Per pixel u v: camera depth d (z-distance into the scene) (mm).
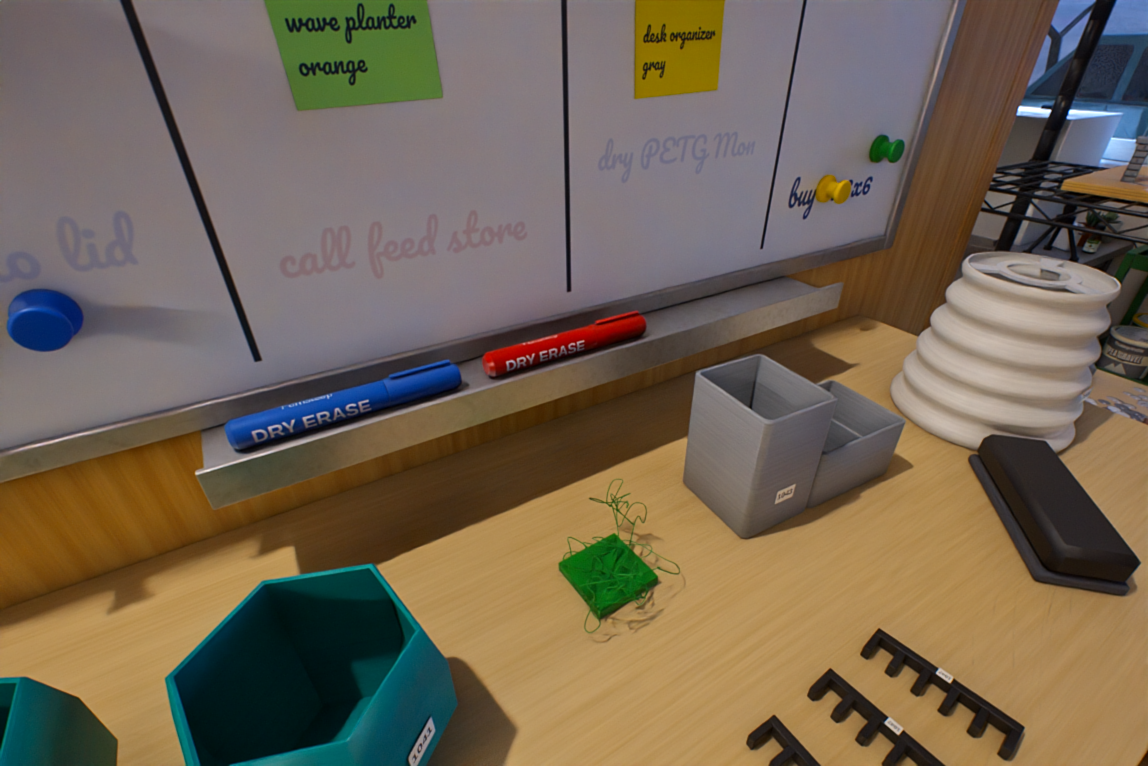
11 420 268
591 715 266
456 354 380
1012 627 310
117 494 319
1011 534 365
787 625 309
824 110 474
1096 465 434
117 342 277
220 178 269
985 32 565
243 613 219
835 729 262
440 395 349
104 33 226
